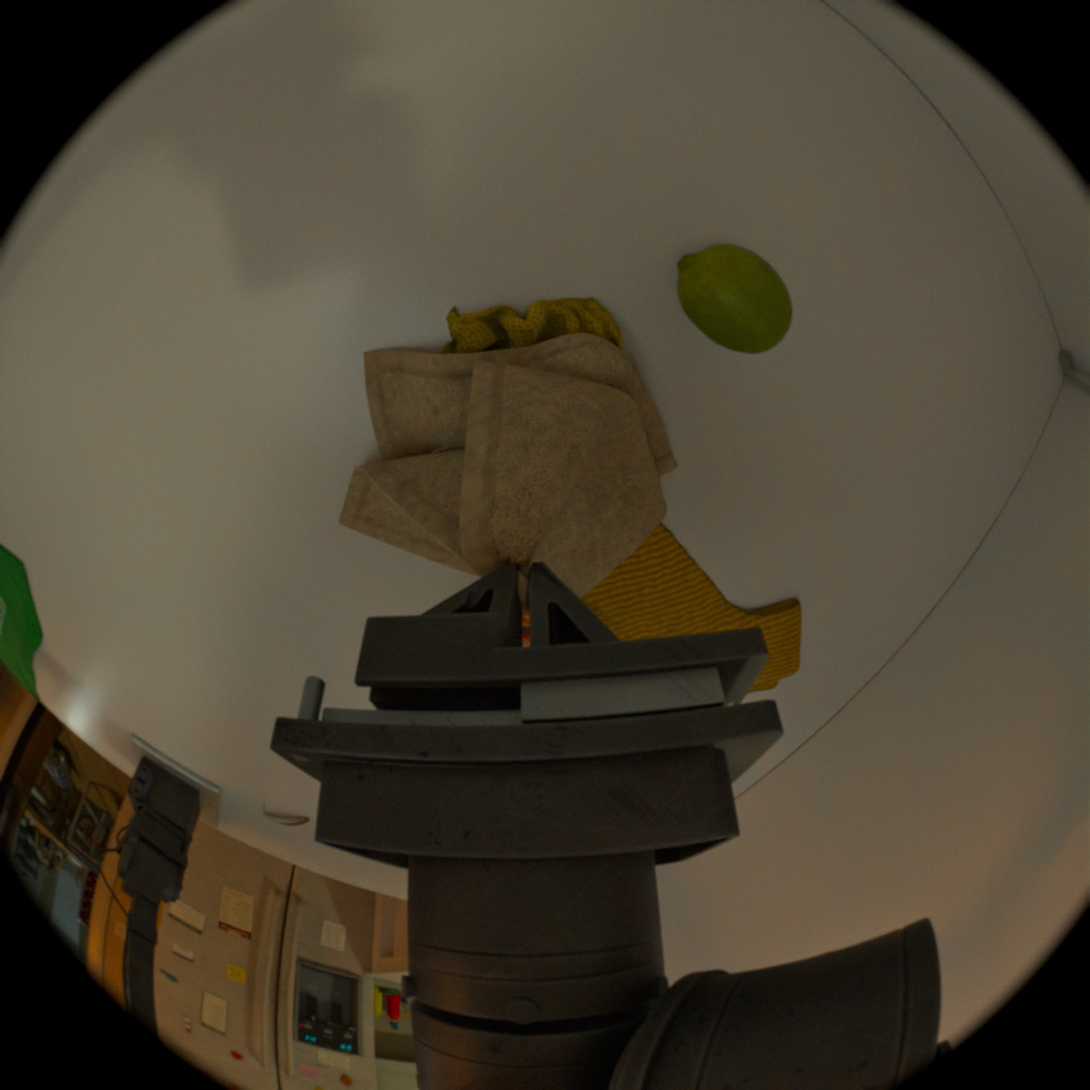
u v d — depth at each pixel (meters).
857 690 0.440
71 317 0.169
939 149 0.172
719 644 0.094
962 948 0.154
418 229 0.210
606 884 0.071
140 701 0.350
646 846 0.070
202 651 0.325
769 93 0.171
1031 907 0.115
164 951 0.647
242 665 0.335
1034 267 0.212
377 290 0.224
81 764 1.830
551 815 0.075
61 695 0.342
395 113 0.169
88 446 0.224
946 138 0.163
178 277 0.190
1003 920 0.136
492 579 0.135
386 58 0.144
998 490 0.338
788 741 0.464
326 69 0.139
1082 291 0.157
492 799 0.077
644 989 0.058
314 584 0.307
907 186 0.199
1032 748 0.221
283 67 0.127
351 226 0.203
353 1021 0.951
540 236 0.221
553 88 0.173
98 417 0.217
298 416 0.251
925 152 0.178
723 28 0.141
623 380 0.234
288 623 0.320
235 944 0.926
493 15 0.135
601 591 0.324
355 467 0.252
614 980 0.057
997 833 0.208
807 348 0.263
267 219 0.188
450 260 0.222
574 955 0.059
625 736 0.082
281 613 0.315
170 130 0.122
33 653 0.290
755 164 0.202
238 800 0.440
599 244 0.226
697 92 0.175
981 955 0.127
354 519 0.285
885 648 0.414
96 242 0.147
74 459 0.224
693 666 0.092
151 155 0.128
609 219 0.219
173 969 0.604
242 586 0.300
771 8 0.120
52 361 0.178
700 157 0.200
